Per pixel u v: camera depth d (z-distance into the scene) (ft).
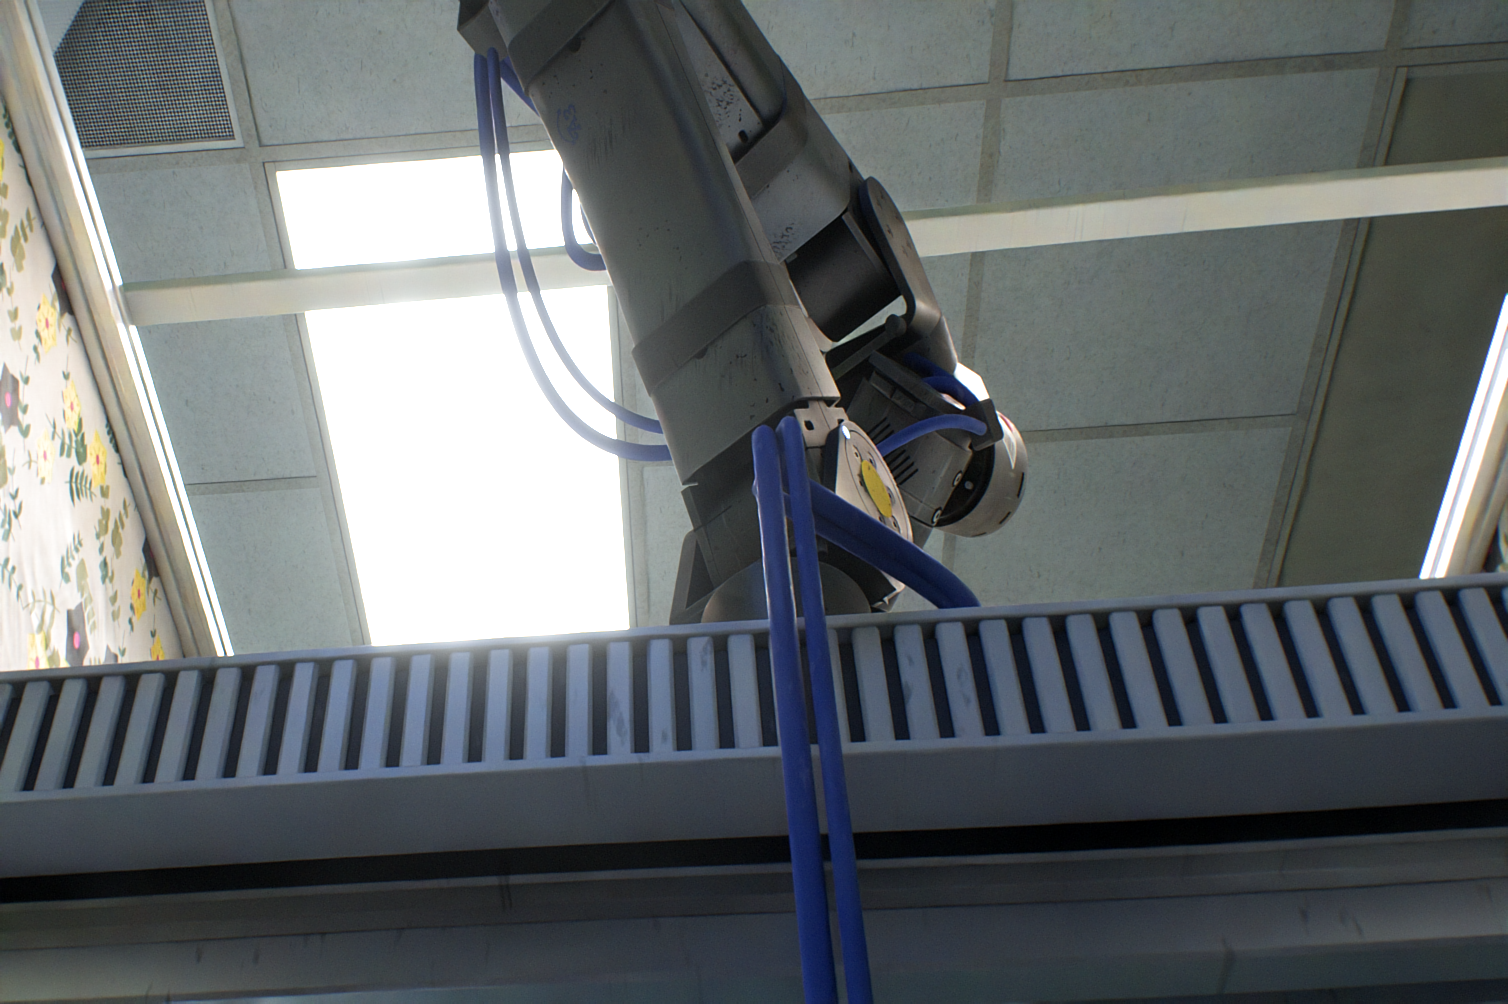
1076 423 9.293
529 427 9.483
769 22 7.885
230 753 1.535
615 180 2.103
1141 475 9.502
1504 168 4.655
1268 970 1.422
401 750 1.502
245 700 1.576
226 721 1.549
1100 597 10.098
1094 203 4.784
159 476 5.384
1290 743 1.396
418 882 1.564
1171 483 9.529
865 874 1.521
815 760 1.435
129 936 1.608
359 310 9.025
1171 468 9.462
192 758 1.538
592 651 1.555
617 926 1.504
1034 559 9.931
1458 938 1.393
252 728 1.539
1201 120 8.119
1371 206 4.748
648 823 1.498
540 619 10.444
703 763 1.444
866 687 1.478
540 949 1.499
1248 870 1.495
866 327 8.946
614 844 1.562
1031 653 1.483
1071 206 4.791
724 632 1.537
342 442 9.609
